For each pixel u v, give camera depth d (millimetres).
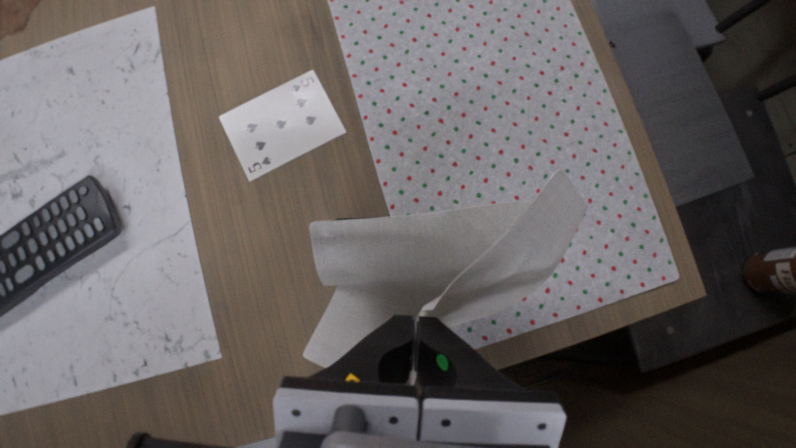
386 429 129
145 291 339
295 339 338
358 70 375
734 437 477
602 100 378
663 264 355
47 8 381
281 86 372
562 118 374
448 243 238
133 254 343
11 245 318
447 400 130
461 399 131
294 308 343
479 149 366
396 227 229
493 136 369
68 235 323
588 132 373
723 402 576
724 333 646
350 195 359
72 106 363
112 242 344
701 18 742
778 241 675
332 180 361
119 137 360
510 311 345
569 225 212
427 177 361
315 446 126
